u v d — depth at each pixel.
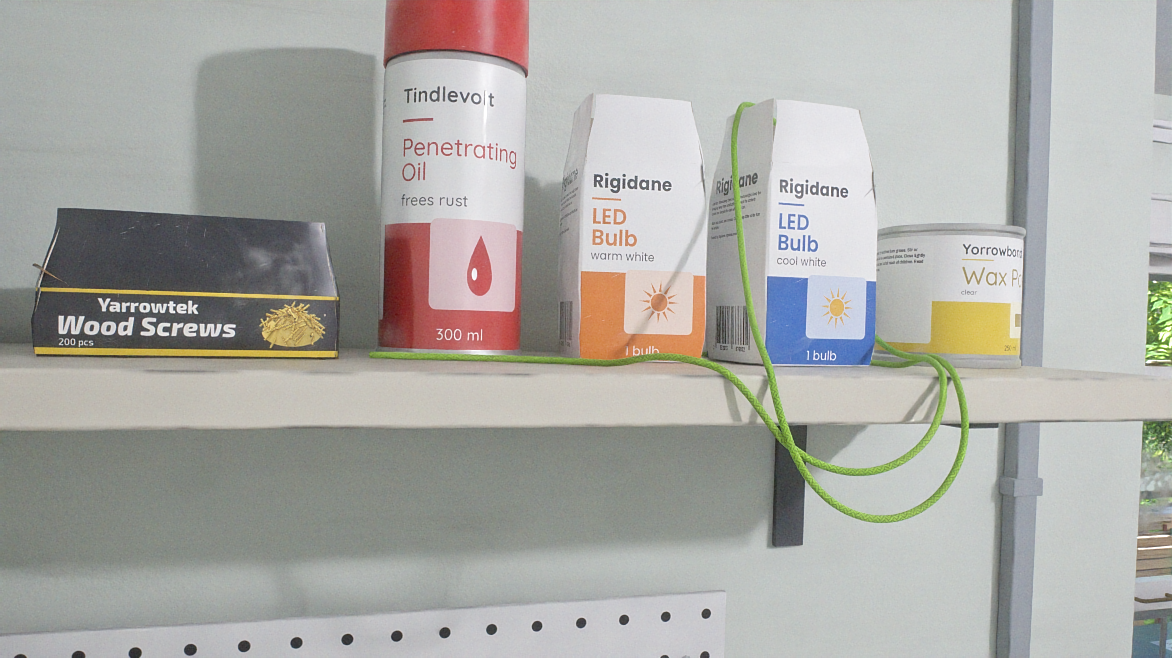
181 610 0.456
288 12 0.463
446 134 0.368
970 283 0.428
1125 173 0.623
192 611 0.457
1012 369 0.429
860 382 0.336
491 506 0.501
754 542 0.548
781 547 0.553
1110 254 0.621
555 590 0.513
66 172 0.435
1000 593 0.598
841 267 0.401
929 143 0.576
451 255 0.369
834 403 0.333
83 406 0.262
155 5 0.444
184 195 0.451
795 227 0.393
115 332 0.320
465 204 0.370
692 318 0.400
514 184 0.386
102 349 0.319
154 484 0.451
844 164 0.401
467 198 0.370
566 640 0.491
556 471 0.511
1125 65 0.621
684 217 0.399
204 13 0.451
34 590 0.436
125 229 0.324
